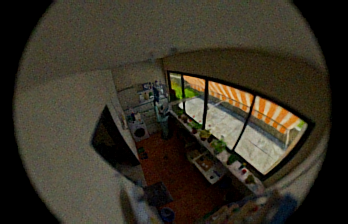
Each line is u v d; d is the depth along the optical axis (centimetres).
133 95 285.1
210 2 10.2
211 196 139.4
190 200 141.3
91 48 24.3
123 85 281.7
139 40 40.4
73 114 47.5
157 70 315.9
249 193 91.4
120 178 84.8
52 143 17.0
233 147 141.8
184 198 148.3
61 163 18.1
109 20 12.3
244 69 86.4
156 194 114.6
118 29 19.6
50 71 13.1
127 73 271.8
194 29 31.9
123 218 33.0
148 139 342.5
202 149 247.8
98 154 67.6
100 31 15.5
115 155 215.1
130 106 294.0
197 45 79.6
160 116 321.8
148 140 337.8
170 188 176.3
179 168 228.0
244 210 32.6
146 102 347.6
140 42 45.1
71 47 12.9
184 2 11.4
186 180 192.5
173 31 34.3
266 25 9.8
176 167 231.9
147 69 298.0
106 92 163.2
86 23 8.2
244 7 7.6
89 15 6.4
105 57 54.1
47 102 18.3
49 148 13.3
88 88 84.9
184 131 294.4
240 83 99.4
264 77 64.9
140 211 48.6
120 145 189.1
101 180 49.0
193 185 176.8
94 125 82.3
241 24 17.3
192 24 25.9
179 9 14.8
